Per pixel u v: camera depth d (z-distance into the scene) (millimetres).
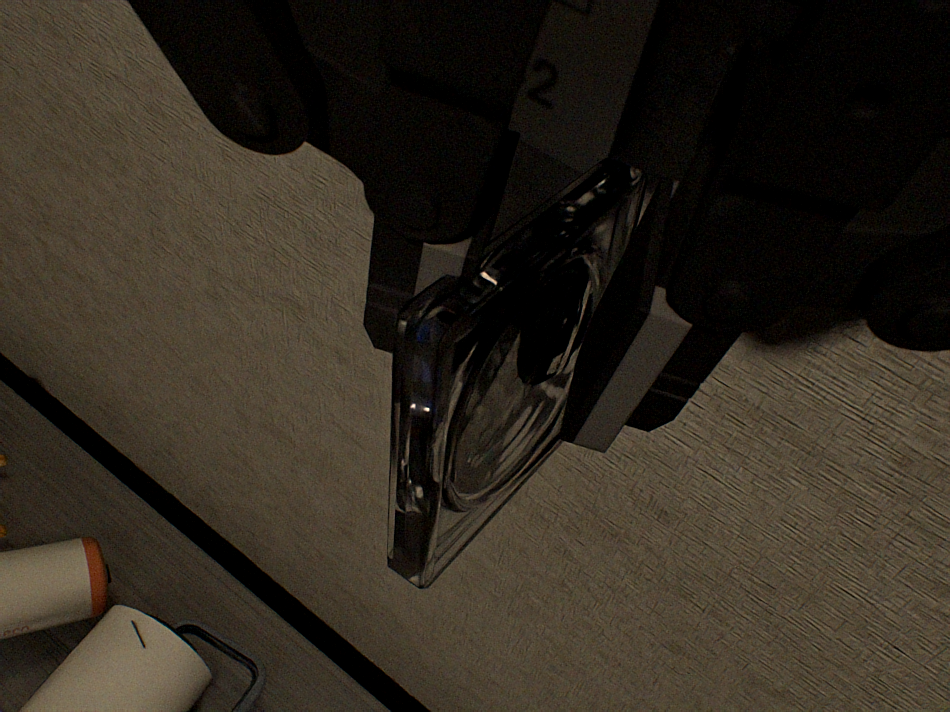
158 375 363
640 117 157
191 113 242
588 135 163
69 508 393
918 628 184
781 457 181
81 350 402
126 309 345
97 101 270
